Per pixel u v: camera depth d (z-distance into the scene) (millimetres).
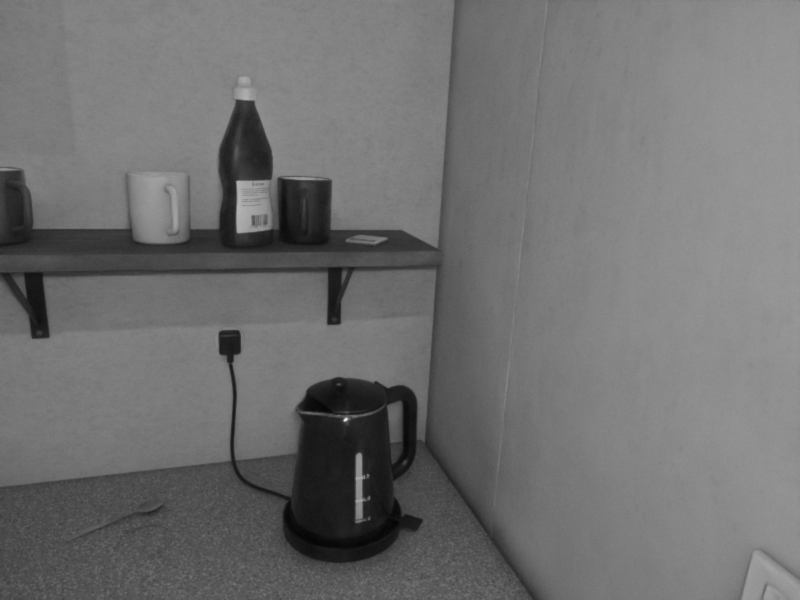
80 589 762
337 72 953
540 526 776
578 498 692
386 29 959
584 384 673
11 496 941
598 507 656
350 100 971
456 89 984
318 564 829
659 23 544
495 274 873
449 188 1027
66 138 863
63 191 880
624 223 599
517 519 835
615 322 618
